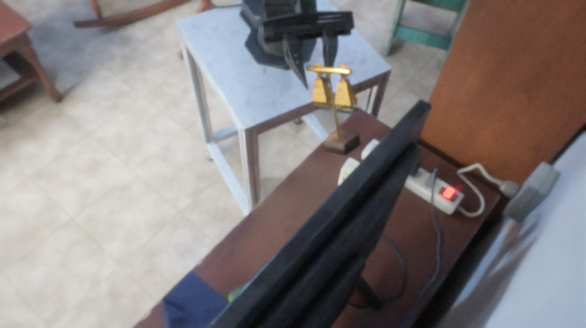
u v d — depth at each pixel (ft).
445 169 3.780
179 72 7.441
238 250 3.312
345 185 1.774
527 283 1.716
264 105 3.969
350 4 8.595
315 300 2.106
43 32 7.850
